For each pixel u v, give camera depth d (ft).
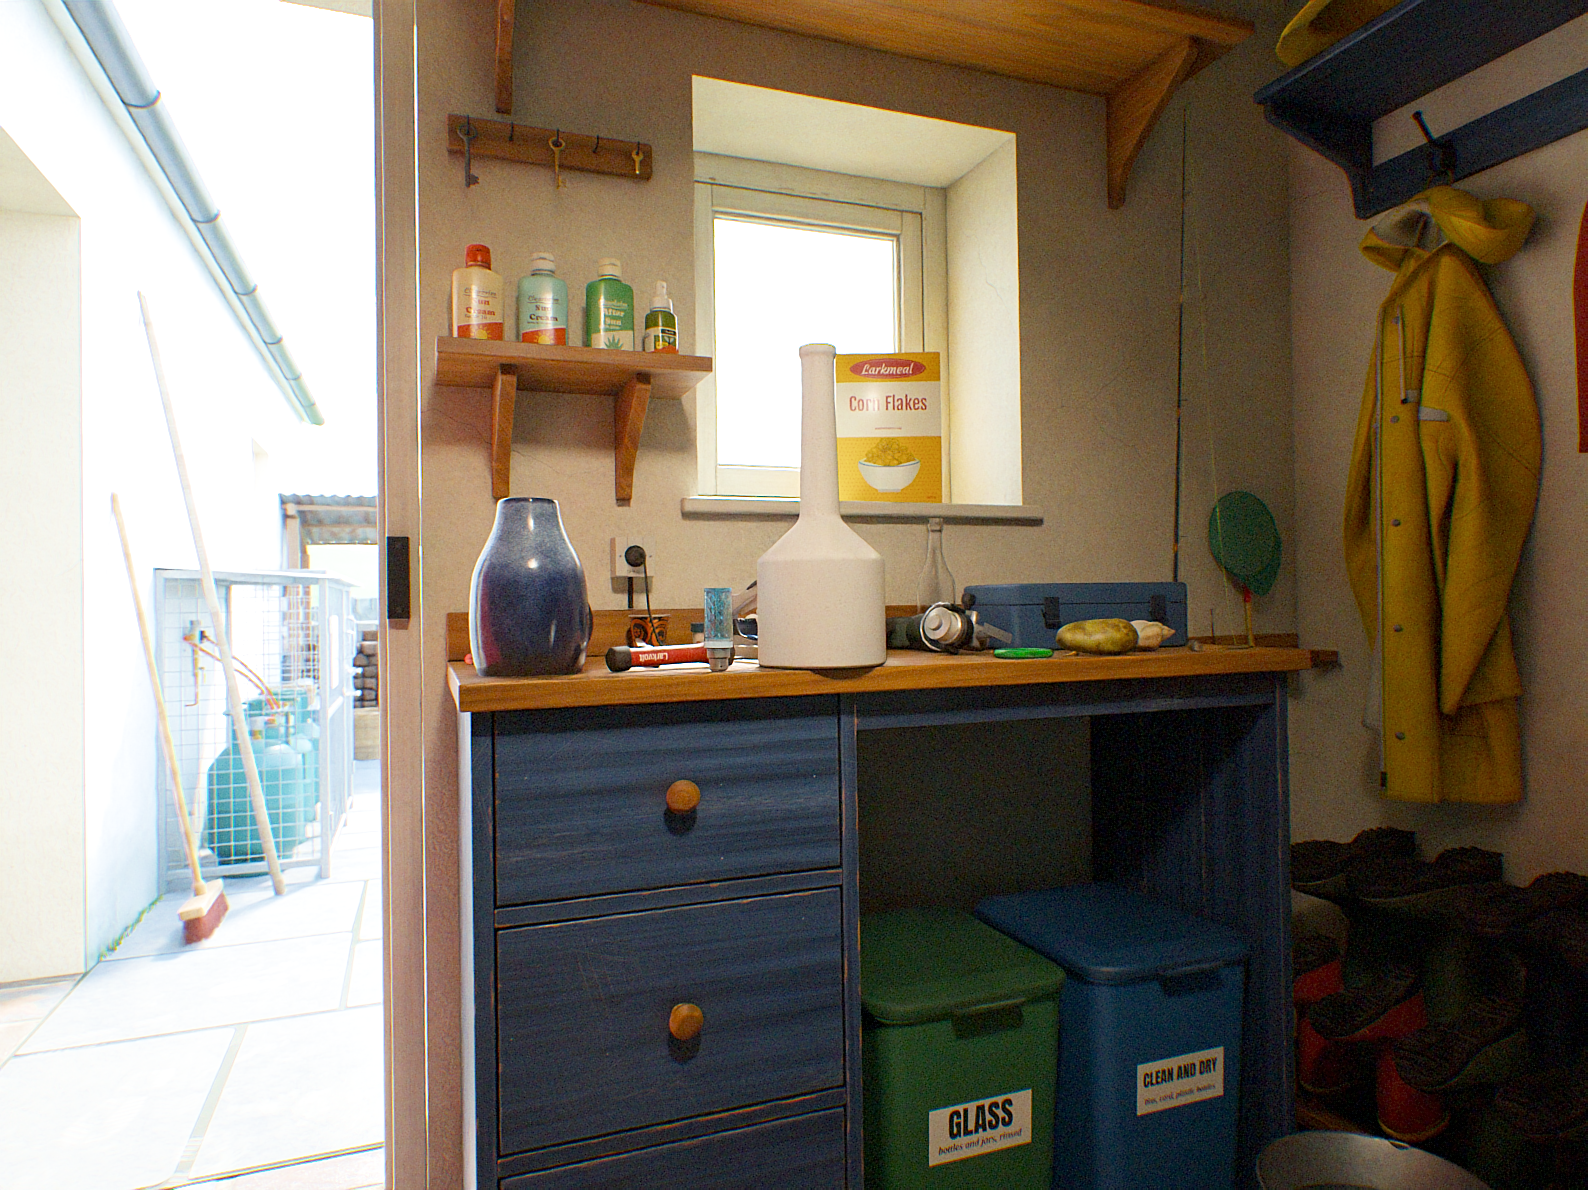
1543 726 5.150
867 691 3.791
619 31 5.012
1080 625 4.334
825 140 5.901
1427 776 5.176
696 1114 3.622
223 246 12.727
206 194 11.315
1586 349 4.581
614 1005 3.520
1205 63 5.709
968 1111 4.115
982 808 5.700
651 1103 3.562
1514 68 5.253
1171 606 4.964
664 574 5.052
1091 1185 4.488
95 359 8.964
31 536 8.509
